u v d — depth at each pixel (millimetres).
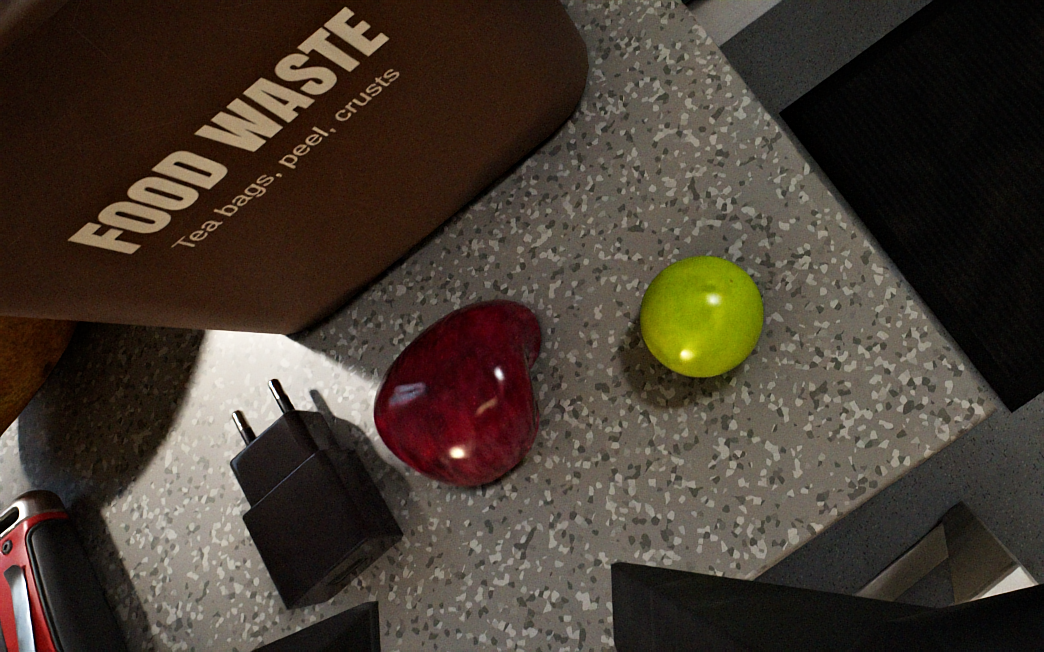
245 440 288
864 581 1085
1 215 182
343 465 275
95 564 306
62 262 203
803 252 267
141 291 229
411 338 296
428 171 267
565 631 257
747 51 1318
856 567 1092
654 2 305
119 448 316
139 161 193
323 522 264
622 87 299
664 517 258
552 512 267
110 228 204
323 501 265
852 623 67
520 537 268
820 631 65
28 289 203
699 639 74
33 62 159
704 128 287
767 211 274
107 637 287
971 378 245
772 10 1324
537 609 261
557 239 291
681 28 299
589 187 293
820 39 1291
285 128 213
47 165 179
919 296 1157
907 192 1191
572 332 281
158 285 231
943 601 1056
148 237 214
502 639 261
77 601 287
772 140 280
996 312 1120
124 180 195
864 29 1276
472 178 287
